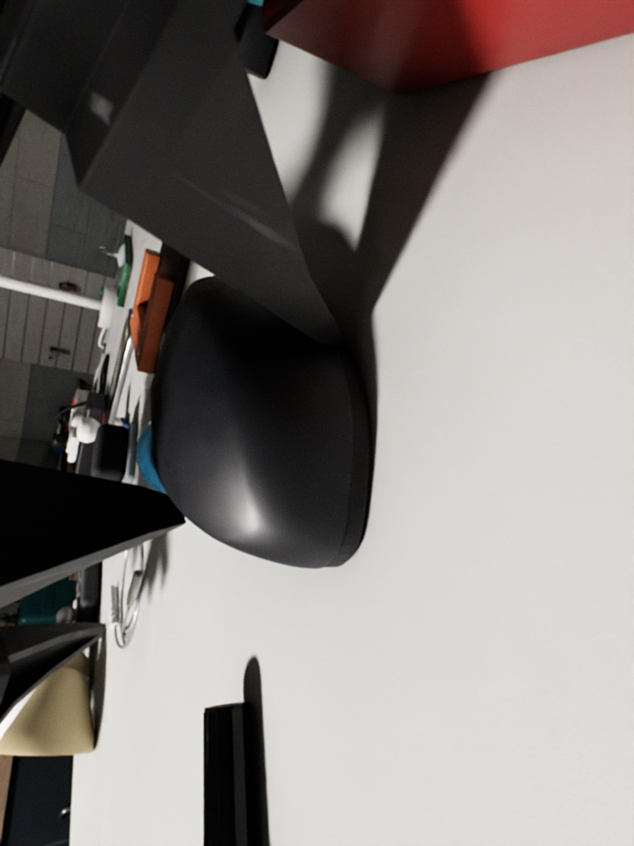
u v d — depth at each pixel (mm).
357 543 108
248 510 102
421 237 106
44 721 367
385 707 95
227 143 54
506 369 81
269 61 225
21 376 3575
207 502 109
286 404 103
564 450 69
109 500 138
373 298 120
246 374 104
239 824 127
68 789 1385
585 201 72
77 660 454
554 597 68
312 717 117
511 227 84
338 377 112
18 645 238
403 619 94
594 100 73
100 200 51
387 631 97
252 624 156
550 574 69
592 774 60
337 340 114
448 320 95
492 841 71
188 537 237
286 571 140
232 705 140
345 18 85
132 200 52
